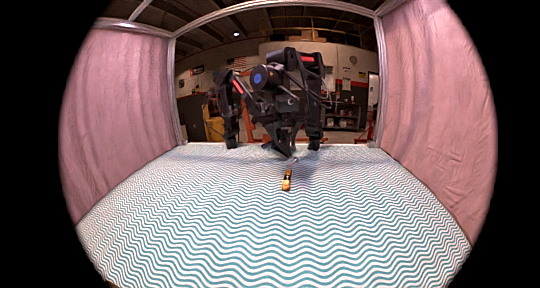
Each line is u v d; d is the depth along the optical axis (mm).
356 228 214
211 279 120
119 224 124
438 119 201
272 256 180
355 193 320
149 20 1834
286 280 134
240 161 540
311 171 452
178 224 218
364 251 157
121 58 199
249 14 4380
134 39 224
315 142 604
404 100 381
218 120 2867
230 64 7491
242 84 509
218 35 5944
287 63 283
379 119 556
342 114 3752
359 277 110
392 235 163
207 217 258
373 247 157
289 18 4987
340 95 3744
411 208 204
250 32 6502
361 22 4030
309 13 4334
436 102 197
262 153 612
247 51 7088
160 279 74
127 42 187
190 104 2837
